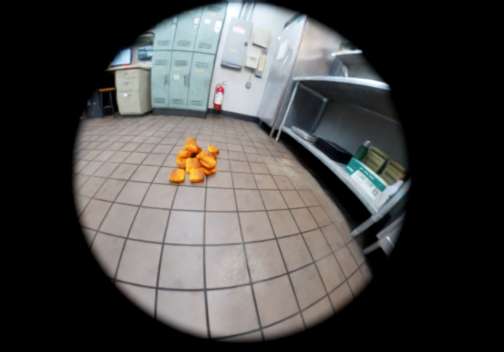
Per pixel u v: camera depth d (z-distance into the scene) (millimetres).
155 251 304
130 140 794
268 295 276
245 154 1036
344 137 1143
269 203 633
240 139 1312
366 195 520
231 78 1683
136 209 395
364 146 653
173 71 1165
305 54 950
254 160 986
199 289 258
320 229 547
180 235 383
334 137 1289
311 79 852
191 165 657
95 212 293
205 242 390
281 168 1001
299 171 1039
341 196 878
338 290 278
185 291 240
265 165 972
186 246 357
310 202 717
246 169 849
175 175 572
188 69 1201
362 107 840
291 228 524
